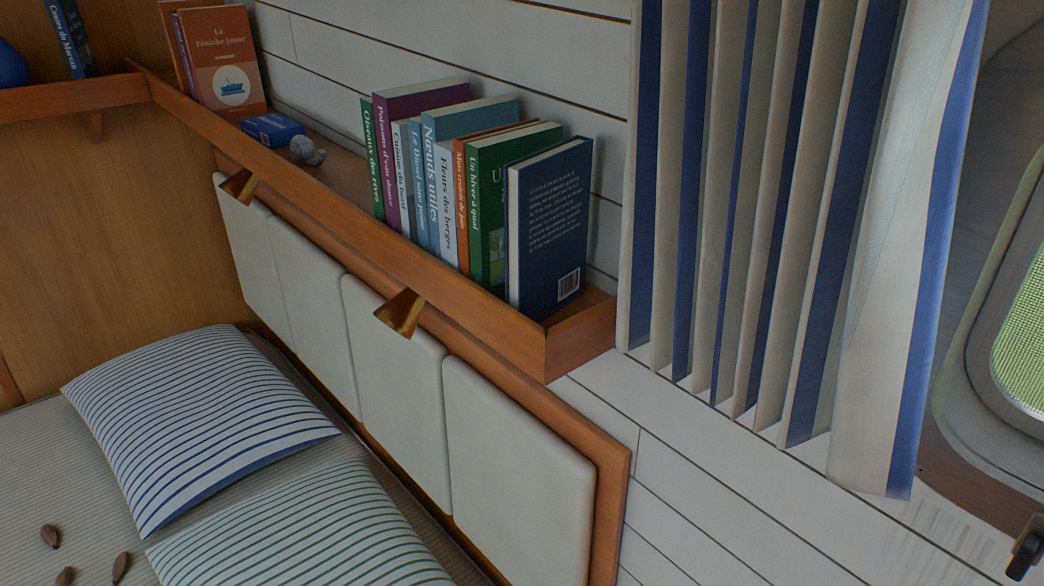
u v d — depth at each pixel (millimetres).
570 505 887
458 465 1125
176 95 1256
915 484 547
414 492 1438
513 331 644
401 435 1284
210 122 1154
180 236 1721
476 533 1168
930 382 484
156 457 1325
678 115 479
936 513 542
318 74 1126
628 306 612
